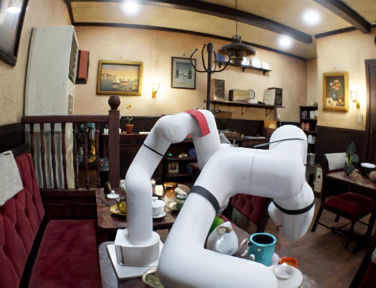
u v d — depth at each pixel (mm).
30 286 710
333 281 1300
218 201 392
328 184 2079
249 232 2258
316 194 3251
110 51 3645
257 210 1389
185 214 348
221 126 4504
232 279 255
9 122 1121
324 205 2050
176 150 4225
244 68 4484
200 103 4313
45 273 822
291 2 2463
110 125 1509
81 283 822
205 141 708
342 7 2097
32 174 1273
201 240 344
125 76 3780
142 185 677
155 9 3088
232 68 4458
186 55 4111
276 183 361
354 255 1572
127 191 683
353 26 2634
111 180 1551
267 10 2852
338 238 1934
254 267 265
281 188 360
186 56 4113
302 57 5050
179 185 1647
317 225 2294
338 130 3187
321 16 2652
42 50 1376
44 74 1410
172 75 4050
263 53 4677
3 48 836
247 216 1473
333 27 2913
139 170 765
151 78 3950
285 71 4937
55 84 1450
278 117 4972
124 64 3741
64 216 1477
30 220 1026
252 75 4634
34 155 1450
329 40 3181
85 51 2207
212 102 4386
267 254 638
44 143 1470
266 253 637
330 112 3346
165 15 3328
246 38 4255
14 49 1033
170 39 3971
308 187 470
